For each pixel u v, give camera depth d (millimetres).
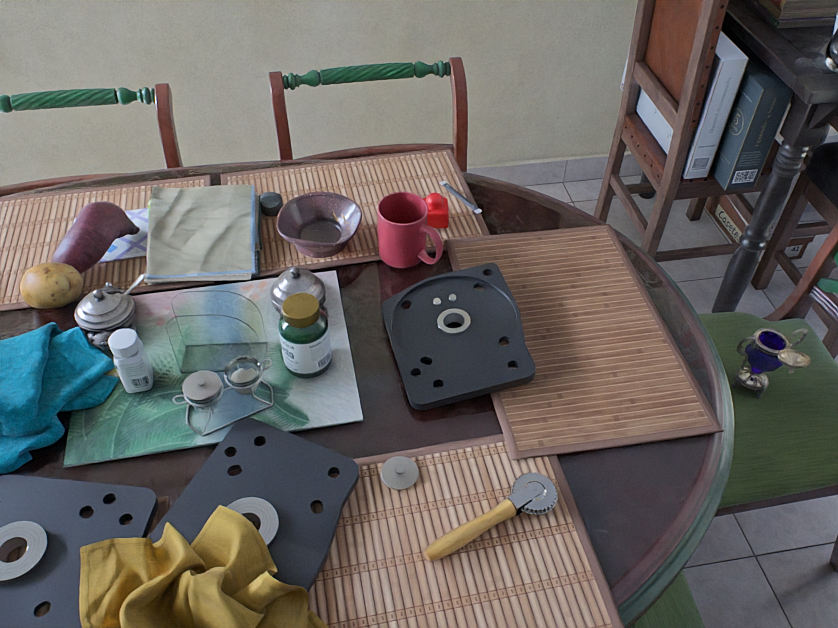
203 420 1014
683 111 1827
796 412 1408
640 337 1138
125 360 997
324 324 1019
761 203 1932
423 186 1396
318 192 1290
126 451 978
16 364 1026
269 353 1099
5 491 922
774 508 1794
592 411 1039
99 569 853
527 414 1033
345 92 2298
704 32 1672
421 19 2175
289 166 1434
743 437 1367
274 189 1383
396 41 2210
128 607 778
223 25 2087
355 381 1065
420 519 921
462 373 1053
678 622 1136
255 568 854
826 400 1432
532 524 918
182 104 2233
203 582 786
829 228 2184
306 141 2397
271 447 967
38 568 854
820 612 1620
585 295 1200
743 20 1822
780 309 1612
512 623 834
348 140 2422
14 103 1459
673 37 1885
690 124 1841
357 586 861
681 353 1117
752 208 2225
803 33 1778
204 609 789
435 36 2220
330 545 886
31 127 2202
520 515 927
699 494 965
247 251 1221
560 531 912
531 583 866
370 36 2185
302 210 1288
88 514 919
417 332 1121
